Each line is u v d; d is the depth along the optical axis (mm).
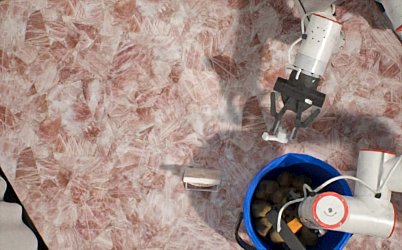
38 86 1930
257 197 1795
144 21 1950
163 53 1939
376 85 1927
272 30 1946
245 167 1902
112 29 1948
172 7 1954
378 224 1448
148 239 1880
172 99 1924
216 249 1876
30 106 1923
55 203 1892
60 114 1920
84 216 1888
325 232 1645
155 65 1935
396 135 1911
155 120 1918
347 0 1955
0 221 1701
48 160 1906
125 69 1934
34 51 1941
